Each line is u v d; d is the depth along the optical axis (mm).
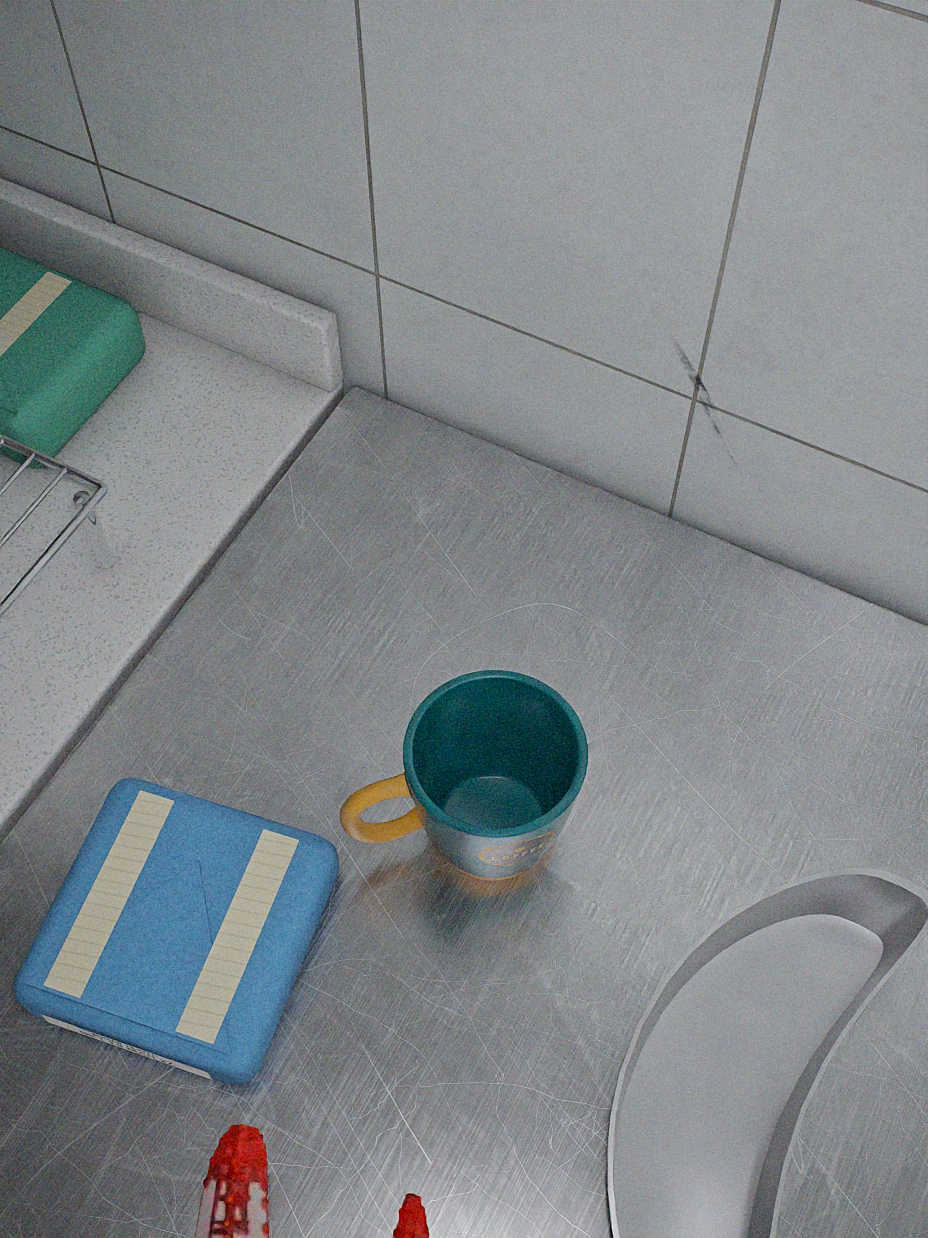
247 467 853
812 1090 615
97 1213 626
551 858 716
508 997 677
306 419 873
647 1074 657
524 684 669
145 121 797
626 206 668
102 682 772
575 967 685
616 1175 631
